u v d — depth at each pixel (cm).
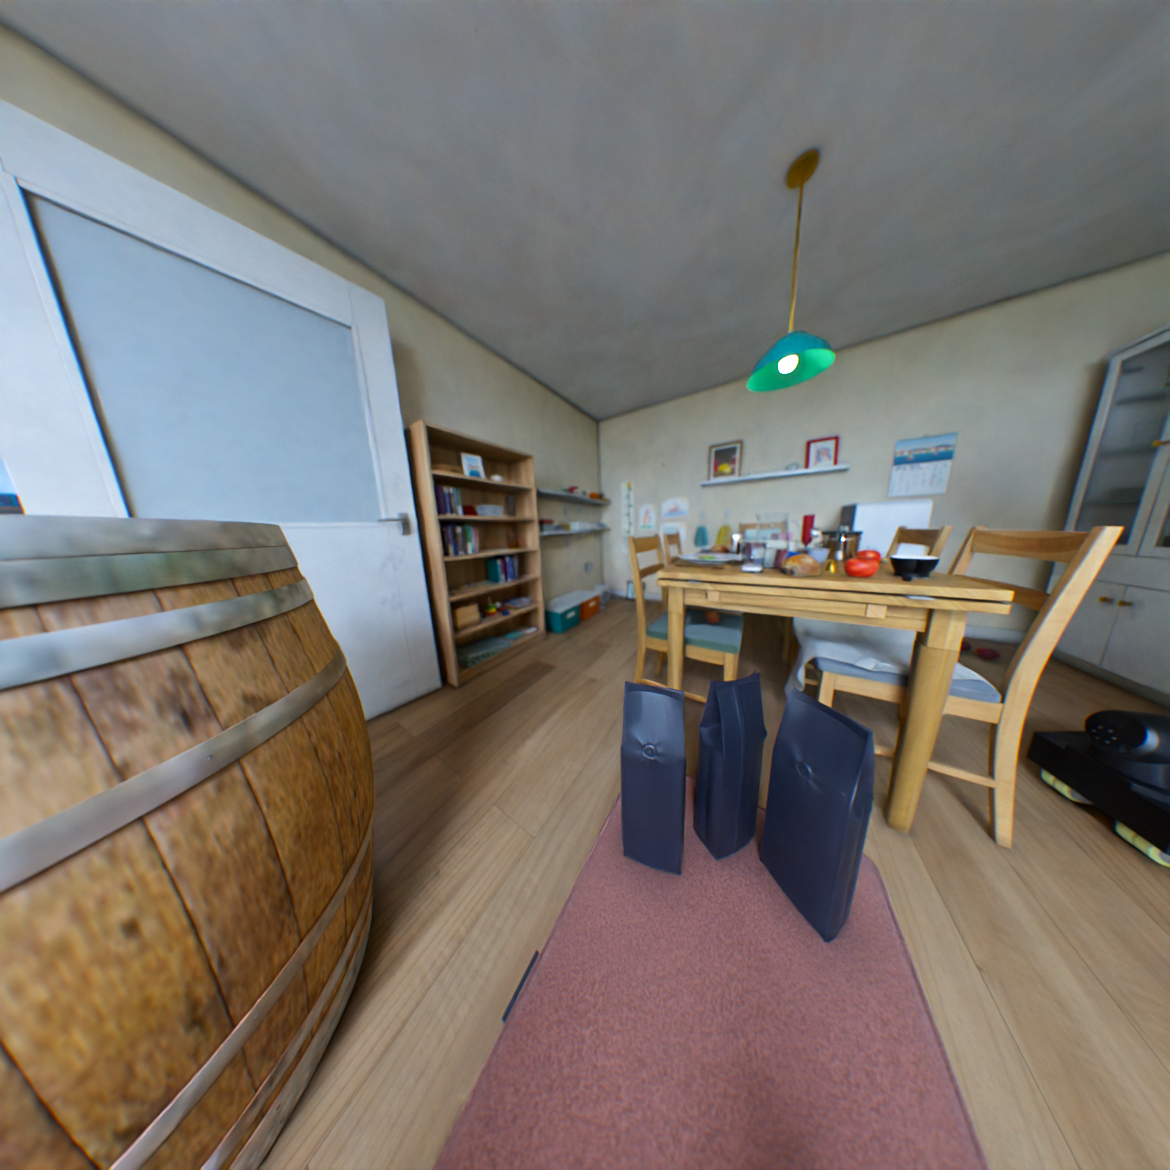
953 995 47.5
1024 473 166.9
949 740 103.1
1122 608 127.4
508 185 100.0
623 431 308.9
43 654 22.4
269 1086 36.0
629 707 36.9
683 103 81.7
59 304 68.0
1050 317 152.9
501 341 182.8
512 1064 24.3
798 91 79.9
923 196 107.1
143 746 26.2
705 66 75.0
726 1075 23.5
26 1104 20.5
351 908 48.6
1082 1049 42.0
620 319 167.4
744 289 148.5
